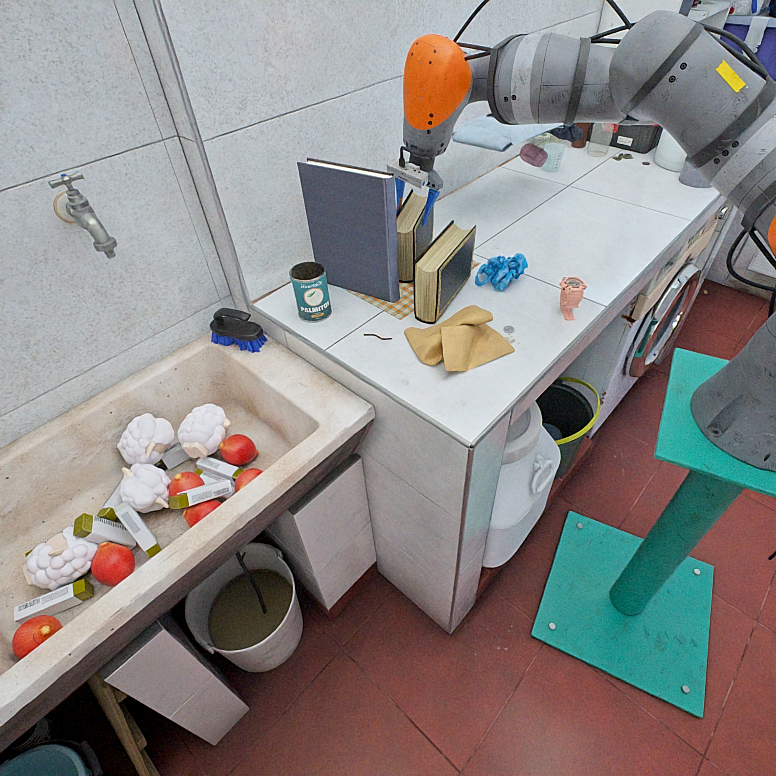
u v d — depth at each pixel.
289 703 1.388
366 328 1.072
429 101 0.926
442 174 1.462
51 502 1.023
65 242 0.869
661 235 1.309
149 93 0.859
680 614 1.507
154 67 0.847
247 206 1.027
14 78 0.722
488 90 0.868
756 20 1.882
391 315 1.102
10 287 0.839
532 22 1.446
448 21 1.202
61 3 0.722
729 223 1.858
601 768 1.263
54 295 0.896
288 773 1.277
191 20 0.795
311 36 0.959
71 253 0.885
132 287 0.996
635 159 1.672
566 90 0.813
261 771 1.282
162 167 0.932
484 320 0.995
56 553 0.879
